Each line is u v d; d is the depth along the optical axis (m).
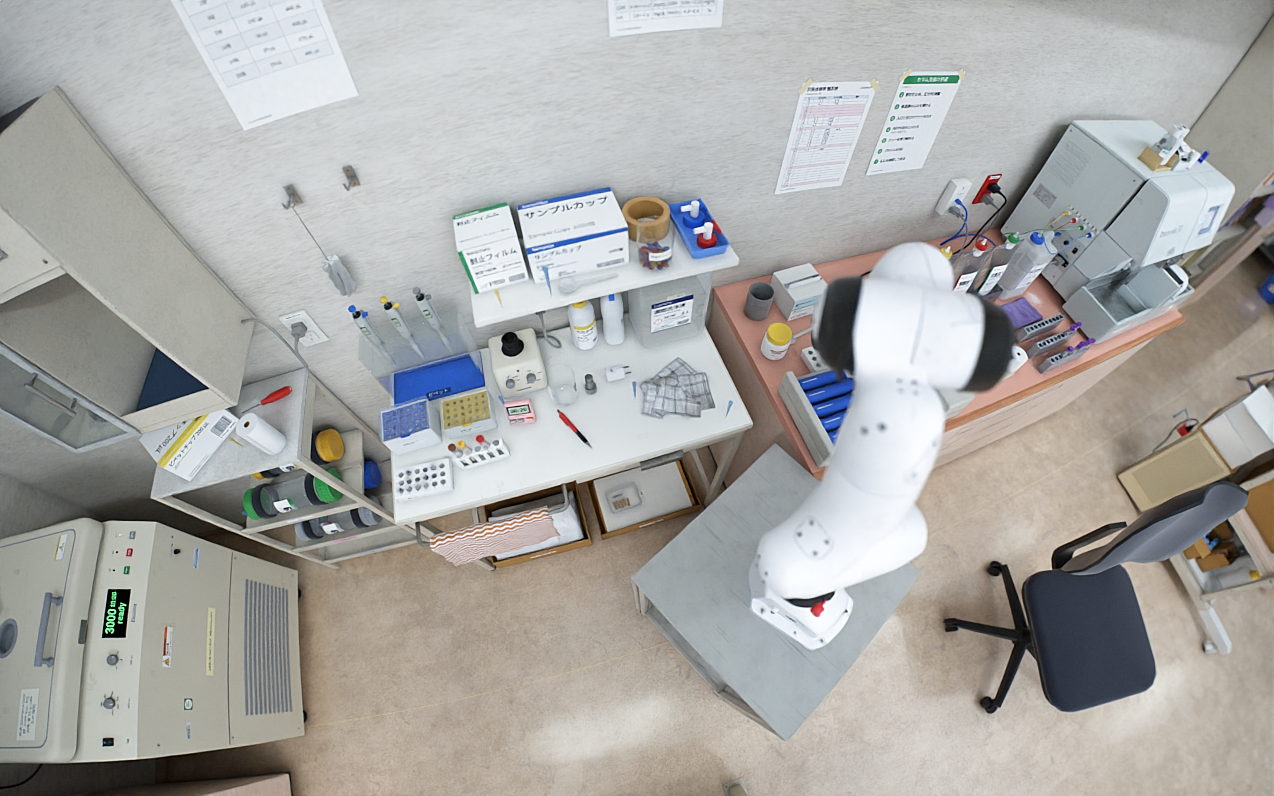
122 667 0.780
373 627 1.570
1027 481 1.807
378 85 0.669
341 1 0.548
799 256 1.379
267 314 0.958
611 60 0.757
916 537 0.579
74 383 0.630
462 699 1.442
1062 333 1.200
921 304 0.434
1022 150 1.230
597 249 0.911
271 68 0.582
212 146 0.635
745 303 1.301
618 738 1.376
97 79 0.473
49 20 0.381
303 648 1.512
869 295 0.459
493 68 0.710
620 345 1.282
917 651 1.477
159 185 0.642
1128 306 1.234
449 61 0.677
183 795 0.848
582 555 1.730
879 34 0.824
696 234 1.009
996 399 1.144
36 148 0.417
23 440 0.933
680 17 0.720
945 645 1.477
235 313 0.871
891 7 0.776
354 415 1.352
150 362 0.837
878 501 0.468
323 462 1.304
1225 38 0.957
